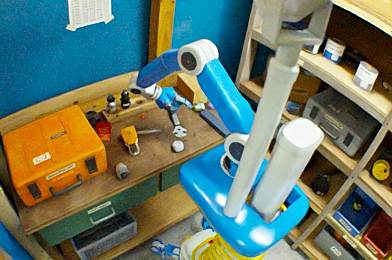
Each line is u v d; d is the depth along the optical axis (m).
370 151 1.095
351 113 1.351
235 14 1.698
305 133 0.658
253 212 0.791
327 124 1.342
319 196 1.541
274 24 0.375
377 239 1.308
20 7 0.824
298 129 0.666
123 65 1.415
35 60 1.042
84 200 0.940
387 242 1.288
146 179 1.149
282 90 0.472
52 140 0.950
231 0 1.590
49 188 0.883
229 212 0.758
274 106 0.498
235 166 0.855
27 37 0.942
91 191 0.975
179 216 1.693
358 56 1.222
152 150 1.177
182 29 1.514
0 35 0.831
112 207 1.105
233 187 0.695
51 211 0.875
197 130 1.312
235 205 0.728
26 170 0.825
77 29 1.098
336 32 1.419
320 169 1.717
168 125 1.312
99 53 1.267
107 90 1.423
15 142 0.910
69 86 1.264
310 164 1.673
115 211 1.144
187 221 1.913
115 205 1.117
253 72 2.232
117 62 1.376
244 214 0.783
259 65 2.148
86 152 0.933
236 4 1.641
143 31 1.355
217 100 0.795
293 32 0.422
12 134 0.938
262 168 0.931
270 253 1.780
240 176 0.653
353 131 1.225
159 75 0.921
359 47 1.330
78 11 1.039
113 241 1.411
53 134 0.975
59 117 1.048
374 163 1.183
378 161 1.160
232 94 0.792
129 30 1.295
